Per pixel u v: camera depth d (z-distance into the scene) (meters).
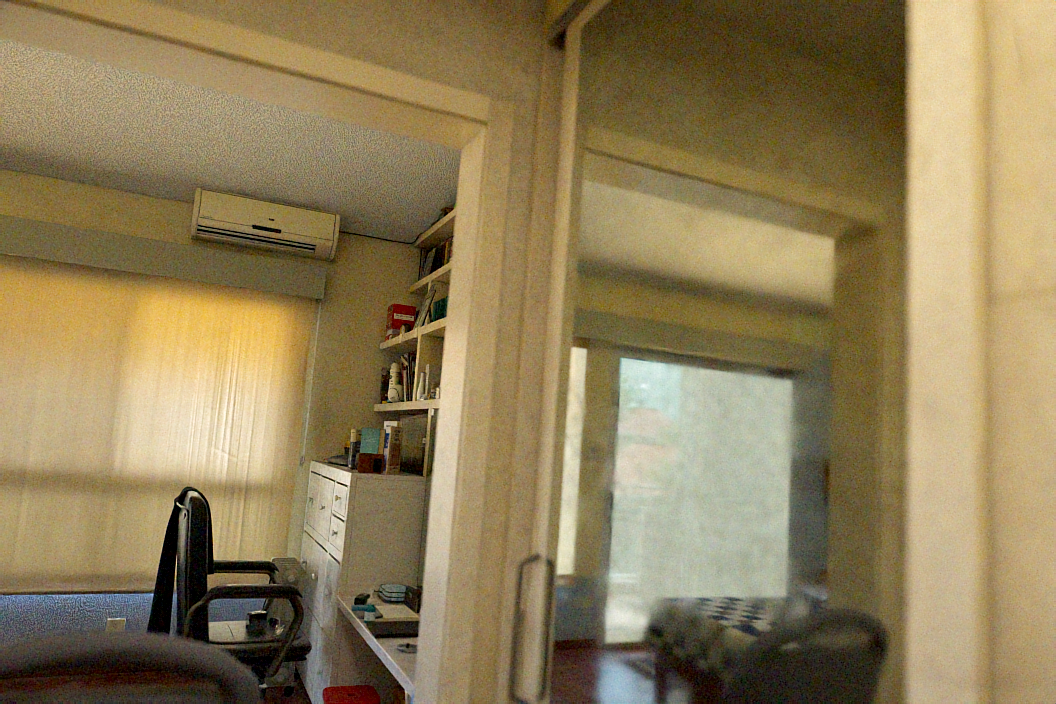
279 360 4.460
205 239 4.335
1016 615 0.615
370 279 4.771
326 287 4.649
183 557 2.977
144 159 3.985
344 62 1.422
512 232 1.556
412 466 3.816
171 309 4.240
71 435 3.982
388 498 3.465
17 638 3.834
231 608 4.264
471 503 1.452
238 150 3.961
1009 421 0.639
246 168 4.098
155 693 1.062
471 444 1.463
